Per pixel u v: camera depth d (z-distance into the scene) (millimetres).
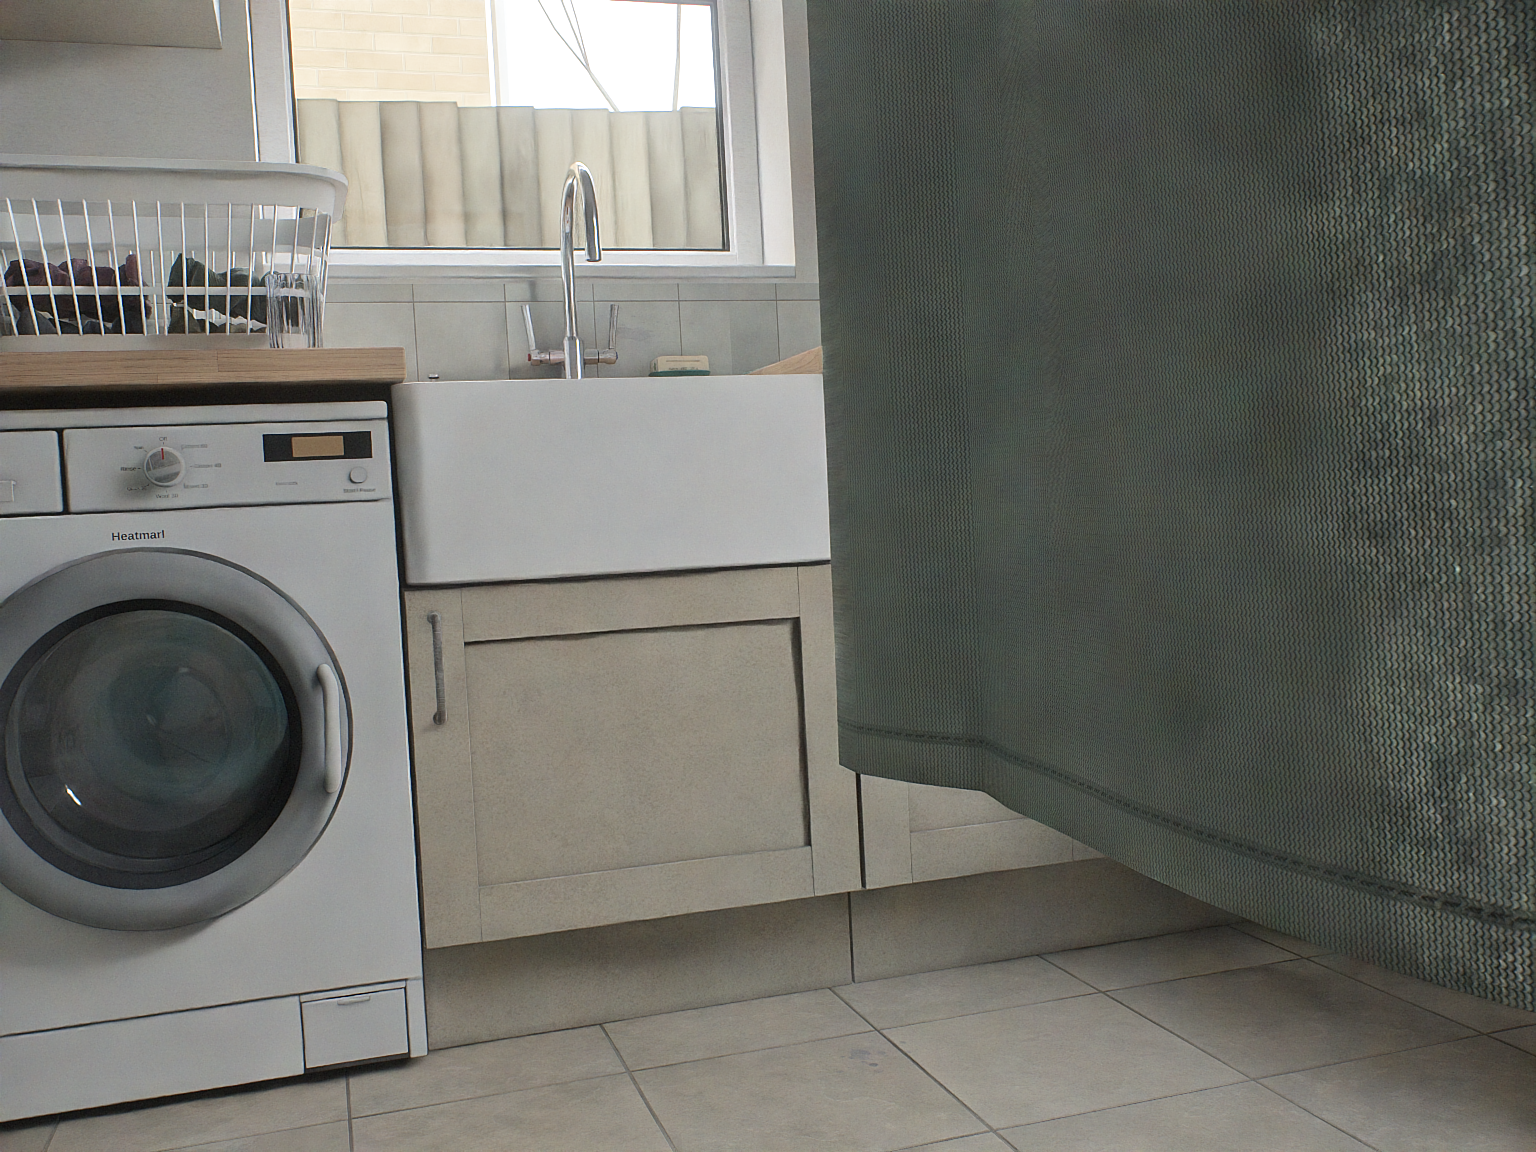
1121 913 2180
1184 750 300
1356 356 243
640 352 2461
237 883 1699
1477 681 231
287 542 1752
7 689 1633
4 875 1627
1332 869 261
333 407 1762
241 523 1735
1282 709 269
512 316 2394
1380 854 251
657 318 2468
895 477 426
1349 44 238
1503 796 229
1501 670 227
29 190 1736
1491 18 218
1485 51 219
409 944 1806
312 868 1769
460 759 1818
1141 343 299
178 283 1868
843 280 441
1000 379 391
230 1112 1708
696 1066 1776
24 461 1659
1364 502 245
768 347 2530
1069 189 324
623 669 1887
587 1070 1781
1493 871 232
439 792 1811
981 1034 1833
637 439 1860
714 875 1923
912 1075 1712
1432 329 231
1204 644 289
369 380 1745
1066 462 344
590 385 1839
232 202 1814
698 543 1890
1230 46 263
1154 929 2198
